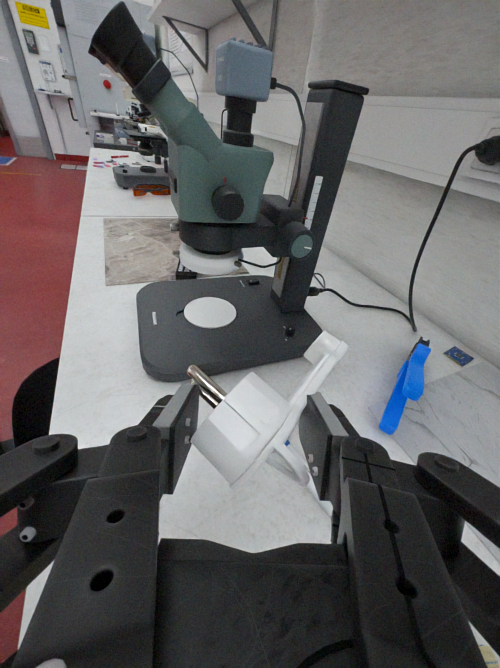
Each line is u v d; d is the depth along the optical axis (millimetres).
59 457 58
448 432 387
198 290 540
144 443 66
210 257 379
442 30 522
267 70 283
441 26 523
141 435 66
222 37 1391
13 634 649
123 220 864
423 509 63
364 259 788
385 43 627
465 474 63
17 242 2180
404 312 648
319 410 94
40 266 1946
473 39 482
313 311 596
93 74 2517
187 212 319
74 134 4600
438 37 530
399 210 664
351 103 328
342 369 463
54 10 2212
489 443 382
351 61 718
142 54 229
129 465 57
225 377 413
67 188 3497
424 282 637
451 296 587
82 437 313
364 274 797
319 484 82
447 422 402
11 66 3952
